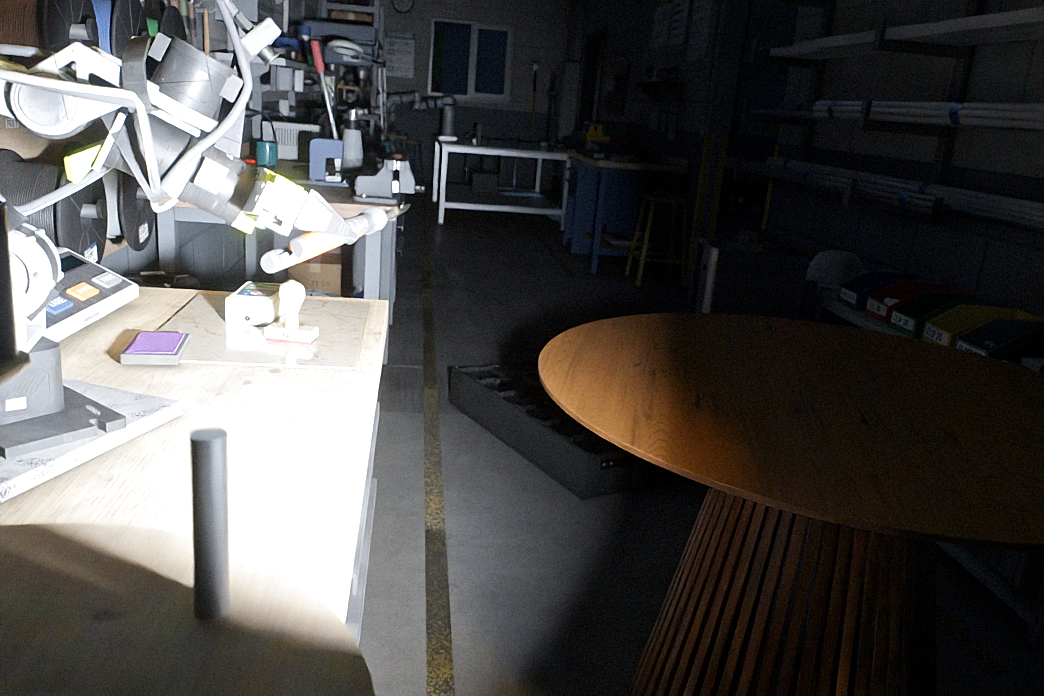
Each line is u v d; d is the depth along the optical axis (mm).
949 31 2753
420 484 2733
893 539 1453
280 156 3578
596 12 10055
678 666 1626
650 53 7585
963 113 2627
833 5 4205
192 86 675
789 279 3260
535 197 9388
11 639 404
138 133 673
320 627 433
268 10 3326
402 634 1965
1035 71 2818
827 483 1148
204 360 959
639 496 2783
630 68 8287
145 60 651
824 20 4239
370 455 1119
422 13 11699
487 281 5914
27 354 402
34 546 483
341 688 390
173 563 479
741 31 5793
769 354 1773
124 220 1678
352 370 978
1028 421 1483
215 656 405
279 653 411
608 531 2533
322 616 442
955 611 2263
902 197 2940
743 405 1437
